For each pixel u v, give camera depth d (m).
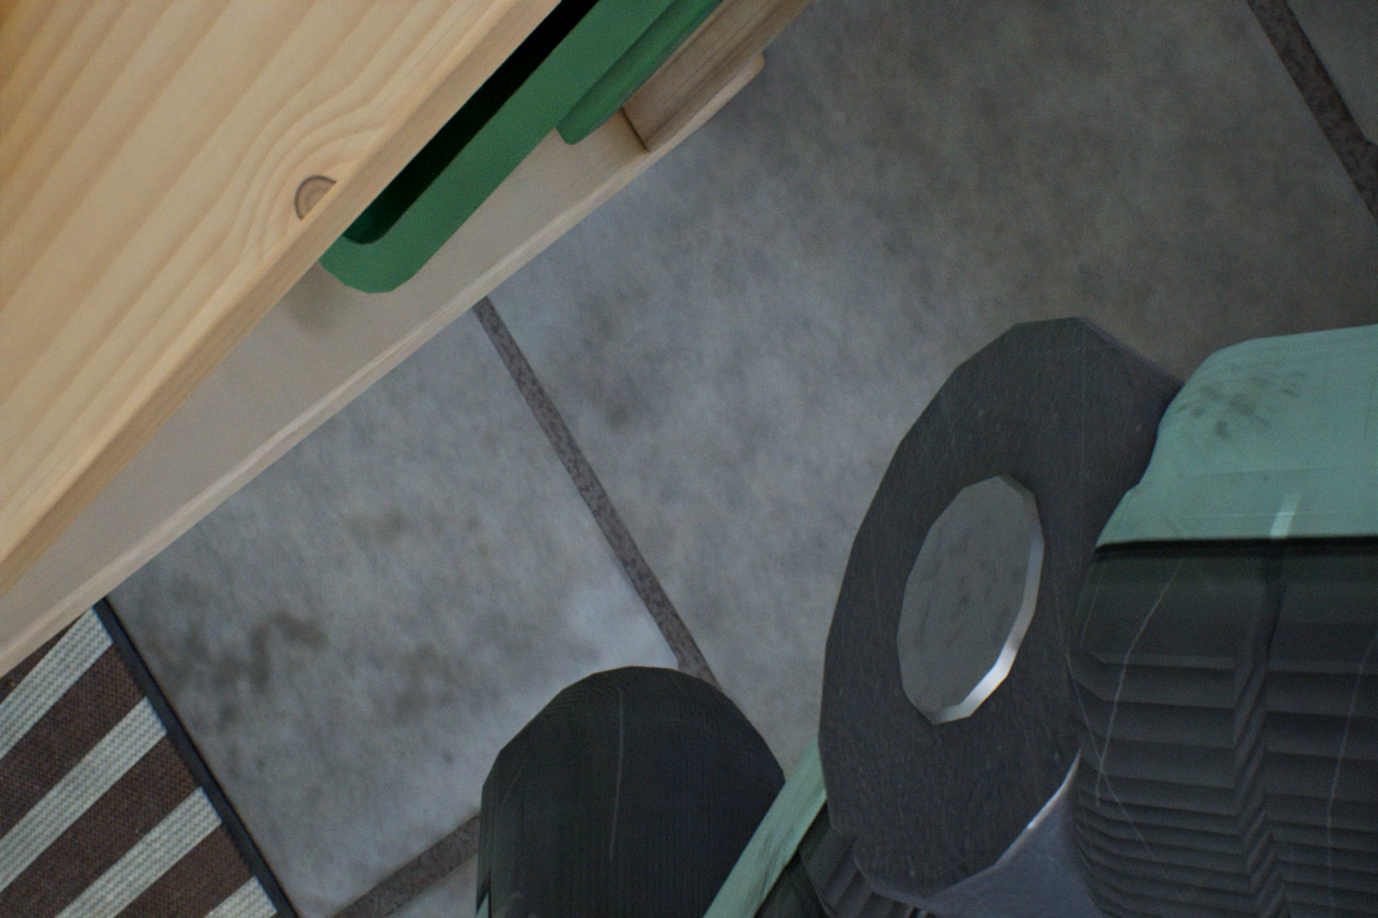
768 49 1.194
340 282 0.952
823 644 1.293
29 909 1.741
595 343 1.309
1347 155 1.059
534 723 0.180
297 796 1.556
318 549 1.473
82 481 0.344
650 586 1.347
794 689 1.313
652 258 1.271
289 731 1.540
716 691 0.183
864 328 1.217
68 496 0.346
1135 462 0.103
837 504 1.259
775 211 1.222
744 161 1.222
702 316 1.267
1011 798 0.102
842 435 1.244
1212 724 0.093
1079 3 1.100
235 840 1.596
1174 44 1.082
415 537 1.426
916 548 0.115
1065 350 0.110
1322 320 1.086
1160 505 0.100
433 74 0.280
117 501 0.843
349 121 0.288
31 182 0.321
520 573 1.392
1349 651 0.087
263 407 0.902
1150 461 0.102
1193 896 0.095
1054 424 0.109
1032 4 1.112
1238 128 1.078
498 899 0.174
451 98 0.298
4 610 0.797
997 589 0.107
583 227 1.289
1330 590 0.089
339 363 0.935
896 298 1.201
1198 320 1.119
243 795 1.584
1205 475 0.098
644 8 0.788
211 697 1.569
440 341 1.368
